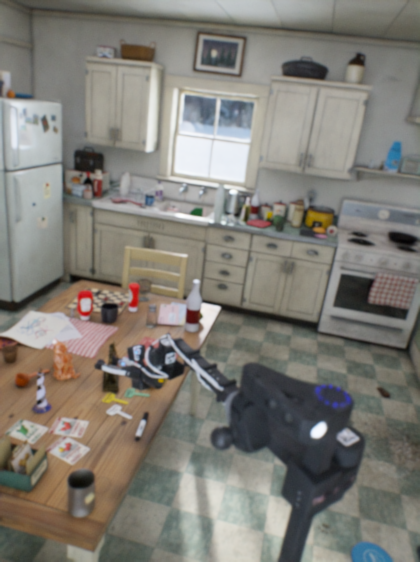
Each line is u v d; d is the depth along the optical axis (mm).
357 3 2675
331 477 826
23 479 1258
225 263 4036
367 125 3912
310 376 3366
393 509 2274
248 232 3833
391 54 3682
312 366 3504
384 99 3811
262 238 3856
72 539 1160
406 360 3769
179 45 4022
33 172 3576
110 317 2253
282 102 3710
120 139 4117
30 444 1450
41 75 4396
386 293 3653
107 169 4587
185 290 4201
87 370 1872
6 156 3279
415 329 3902
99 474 1369
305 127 3730
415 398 3249
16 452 1275
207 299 4182
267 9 3134
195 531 2033
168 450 2492
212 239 3961
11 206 3417
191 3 3221
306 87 3623
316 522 2151
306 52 3818
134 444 1505
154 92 4032
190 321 2258
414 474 2525
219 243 3959
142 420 1597
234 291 4091
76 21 4143
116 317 2284
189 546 1959
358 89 3563
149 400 1732
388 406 3120
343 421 768
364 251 3646
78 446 1464
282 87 3663
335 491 860
